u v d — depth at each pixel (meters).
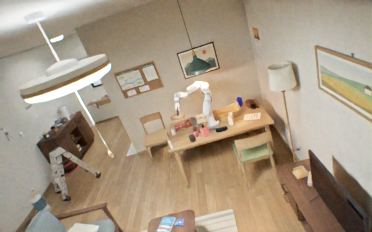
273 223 2.513
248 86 4.113
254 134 4.044
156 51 3.817
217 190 3.175
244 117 3.203
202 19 3.631
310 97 2.201
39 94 1.147
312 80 2.053
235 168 3.443
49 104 5.322
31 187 4.165
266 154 2.840
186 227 2.308
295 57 2.264
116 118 6.936
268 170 3.210
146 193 3.576
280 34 2.465
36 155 4.513
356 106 1.490
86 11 2.054
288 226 2.429
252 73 4.015
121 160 4.682
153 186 3.667
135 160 4.514
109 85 4.042
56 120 4.932
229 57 3.889
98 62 1.271
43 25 1.892
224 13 3.603
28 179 4.162
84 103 6.757
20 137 4.263
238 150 2.777
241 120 3.179
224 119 3.298
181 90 4.111
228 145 3.994
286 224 2.455
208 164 3.713
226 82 4.071
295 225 2.414
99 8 2.202
